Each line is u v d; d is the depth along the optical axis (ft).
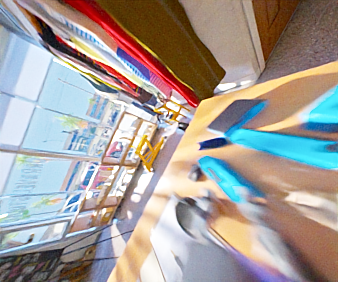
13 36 3.924
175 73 2.092
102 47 1.941
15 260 3.205
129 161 7.677
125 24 1.463
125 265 1.216
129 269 1.130
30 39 4.203
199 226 0.288
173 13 1.766
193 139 1.059
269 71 2.750
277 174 0.497
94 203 7.120
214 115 0.949
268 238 0.201
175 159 1.180
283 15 2.561
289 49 2.557
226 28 2.000
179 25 1.811
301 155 0.349
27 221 6.494
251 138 0.486
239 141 0.525
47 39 2.094
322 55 2.048
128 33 1.648
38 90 4.758
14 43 4.043
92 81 3.609
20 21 2.359
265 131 0.453
